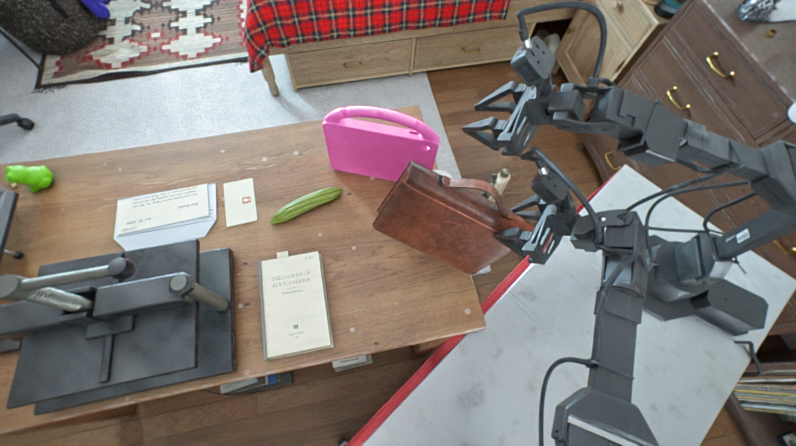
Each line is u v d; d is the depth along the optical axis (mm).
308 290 798
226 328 747
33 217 886
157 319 664
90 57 2163
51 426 1061
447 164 1923
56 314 584
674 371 803
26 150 1901
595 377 431
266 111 2048
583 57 1909
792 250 1091
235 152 979
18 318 581
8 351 743
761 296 880
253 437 1384
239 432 1390
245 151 981
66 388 614
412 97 2114
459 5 1811
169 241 865
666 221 960
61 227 876
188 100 2070
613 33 1692
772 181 498
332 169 963
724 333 840
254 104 2068
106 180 934
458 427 747
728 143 505
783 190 494
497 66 2244
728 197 1239
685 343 829
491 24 1959
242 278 833
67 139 1937
